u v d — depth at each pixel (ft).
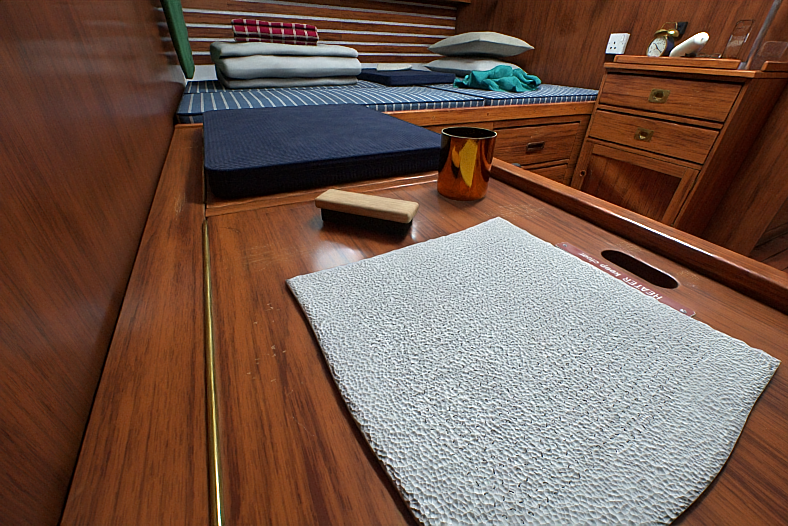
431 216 1.514
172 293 1.011
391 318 0.917
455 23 8.831
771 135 4.158
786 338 0.896
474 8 8.123
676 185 4.408
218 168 1.575
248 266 1.143
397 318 0.920
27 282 0.612
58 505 0.546
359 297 0.992
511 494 0.557
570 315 0.941
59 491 0.557
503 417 0.675
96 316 0.835
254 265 1.149
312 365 0.793
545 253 1.225
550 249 1.251
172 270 1.114
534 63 6.998
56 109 0.888
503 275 1.111
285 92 4.205
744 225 4.595
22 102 0.735
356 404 0.691
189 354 0.813
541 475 0.582
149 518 0.526
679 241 1.216
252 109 2.977
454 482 0.566
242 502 0.550
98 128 1.166
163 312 0.938
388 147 1.937
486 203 1.656
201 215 1.478
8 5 0.765
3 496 0.450
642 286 1.078
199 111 3.136
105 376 0.752
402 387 0.730
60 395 0.624
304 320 0.923
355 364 0.781
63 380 0.644
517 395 0.722
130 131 1.573
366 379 0.741
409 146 1.974
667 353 0.832
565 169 5.692
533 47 6.698
